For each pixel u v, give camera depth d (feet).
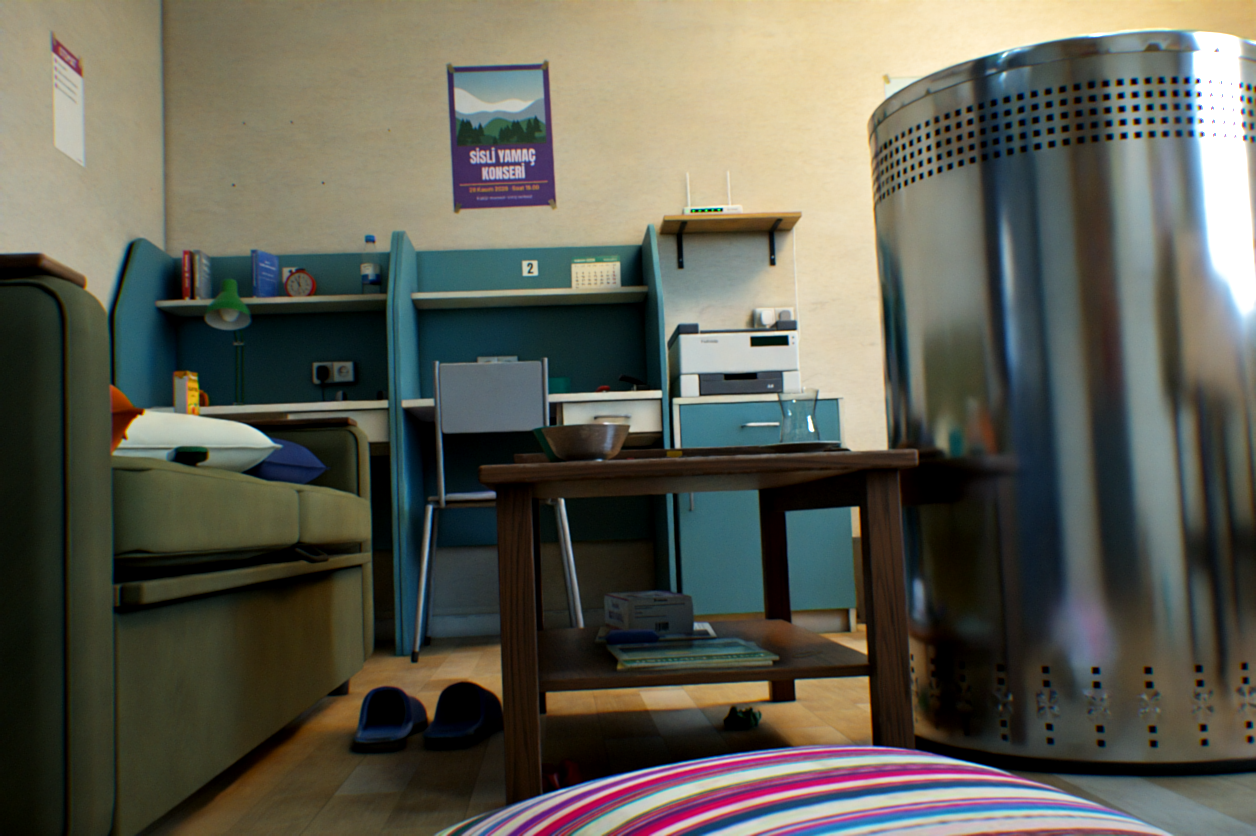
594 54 14.300
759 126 14.343
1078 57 5.529
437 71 14.180
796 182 14.314
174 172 13.916
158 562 4.373
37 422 3.615
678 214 14.205
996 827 2.513
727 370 12.517
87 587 3.667
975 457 5.698
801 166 14.333
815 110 14.396
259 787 5.818
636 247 14.039
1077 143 5.613
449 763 6.212
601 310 13.958
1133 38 5.492
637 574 13.847
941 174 5.873
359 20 14.176
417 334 13.681
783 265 14.226
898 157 6.149
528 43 14.267
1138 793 4.961
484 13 14.266
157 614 4.377
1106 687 5.335
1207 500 5.347
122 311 11.996
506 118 14.177
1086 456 5.418
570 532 13.738
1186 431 5.364
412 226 14.019
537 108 14.207
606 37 14.325
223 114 14.000
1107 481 5.384
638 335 13.959
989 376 5.656
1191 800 4.811
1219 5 14.780
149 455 6.237
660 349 12.195
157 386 12.976
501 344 13.863
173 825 5.113
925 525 5.968
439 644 12.825
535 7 14.306
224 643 5.236
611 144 14.226
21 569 3.571
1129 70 5.489
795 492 7.153
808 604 12.174
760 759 3.052
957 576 5.770
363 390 13.735
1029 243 5.568
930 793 2.676
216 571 5.398
